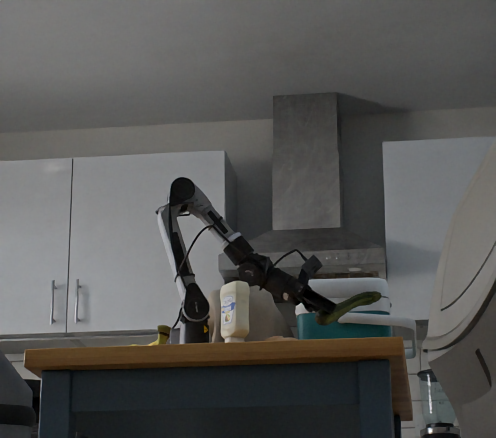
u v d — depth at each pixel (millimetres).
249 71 5220
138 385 2922
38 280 5240
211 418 3005
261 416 2984
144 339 5276
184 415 2968
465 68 5203
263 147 5638
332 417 3000
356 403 2850
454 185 5139
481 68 5203
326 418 3012
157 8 4718
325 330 3297
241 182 5605
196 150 5672
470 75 5265
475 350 1315
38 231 5300
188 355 2880
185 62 5140
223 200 5240
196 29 4875
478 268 1285
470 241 1350
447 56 5100
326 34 4918
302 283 3172
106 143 5734
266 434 3214
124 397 2918
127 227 5258
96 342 5321
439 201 5128
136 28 4865
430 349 1483
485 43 4995
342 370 2874
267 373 2893
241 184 5602
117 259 5224
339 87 5368
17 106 5534
